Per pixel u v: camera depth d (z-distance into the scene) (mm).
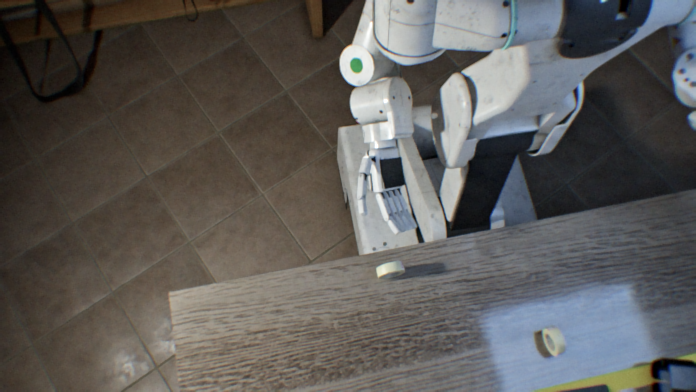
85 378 1906
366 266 1222
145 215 2100
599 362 1151
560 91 933
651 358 1153
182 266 2034
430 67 2305
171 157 2178
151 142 2200
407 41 763
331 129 2214
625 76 2288
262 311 1191
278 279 1213
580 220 1253
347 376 1146
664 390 1128
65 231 2081
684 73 953
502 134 1104
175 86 2282
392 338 1171
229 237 2070
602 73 2293
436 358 1157
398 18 737
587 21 719
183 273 2026
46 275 2026
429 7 718
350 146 1769
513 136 1138
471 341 1167
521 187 1720
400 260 1226
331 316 1186
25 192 2133
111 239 2069
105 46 2349
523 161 2164
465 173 1262
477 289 1203
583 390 1130
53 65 2320
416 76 2291
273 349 1164
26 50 2346
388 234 1673
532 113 1015
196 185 2138
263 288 1207
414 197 1640
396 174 1164
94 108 2251
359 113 1147
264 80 2289
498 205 1504
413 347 1164
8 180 2150
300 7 2408
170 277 2021
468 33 733
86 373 1911
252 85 2282
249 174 2153
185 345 1168
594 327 1175
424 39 759
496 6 700
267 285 1209
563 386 1136
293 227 2081
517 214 1692
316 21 2248
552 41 751
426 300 1196
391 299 1198
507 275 1213
